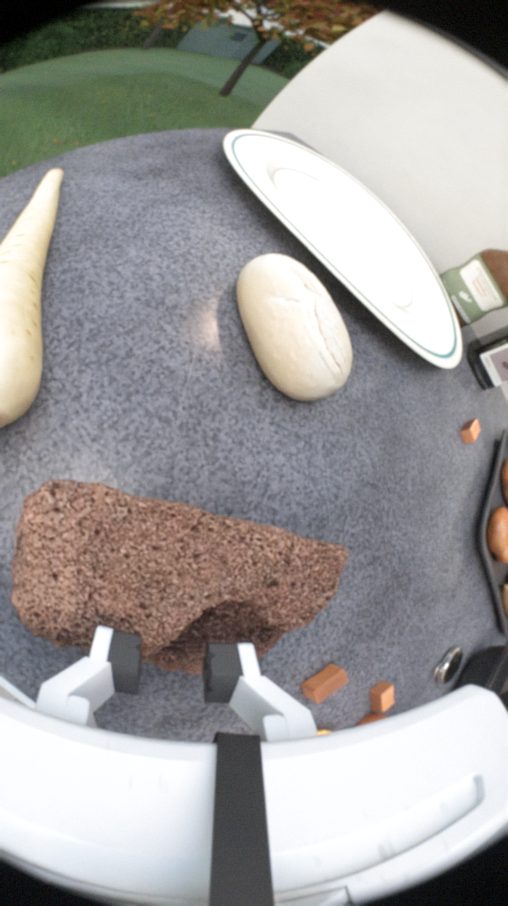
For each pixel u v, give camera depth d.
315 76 0.204
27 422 0.156
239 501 0.197
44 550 0.101
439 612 0.262
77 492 0.109
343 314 0.264
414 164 0.274
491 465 0.349
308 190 0.288
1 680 0.562
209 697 0.087
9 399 0.117
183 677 0.163
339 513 0.225
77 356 0.172
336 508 0.224
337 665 0.205
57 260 0.173
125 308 0.188
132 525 0.112
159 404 0.188
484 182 0.208
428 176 0.276
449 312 0.323
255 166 0.242
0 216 0.154
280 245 0.252
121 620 0.111
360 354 0.262
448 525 0.281
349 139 0.306
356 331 0.266
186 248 0.214
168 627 0.113
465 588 0.288
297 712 0.070
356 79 0.173
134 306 0.191
